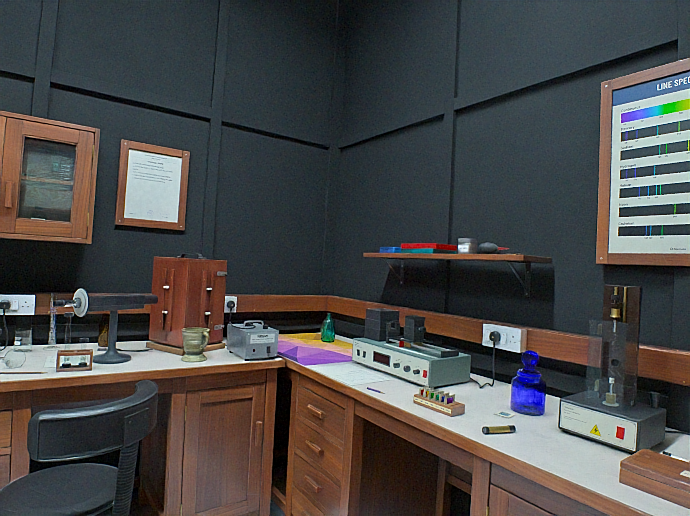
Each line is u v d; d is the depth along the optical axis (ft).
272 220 8.929
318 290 9.591
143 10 7.430
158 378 5.587
